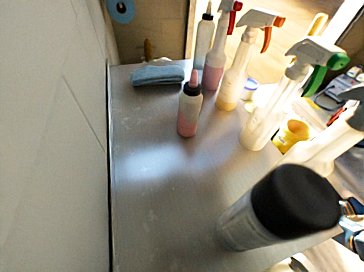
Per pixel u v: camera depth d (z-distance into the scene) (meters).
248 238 0.202
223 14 0.422
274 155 0.417
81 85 0.268
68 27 0.258
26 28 0.144
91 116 0.291
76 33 0.297
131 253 0.270
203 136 0.441
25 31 0.141
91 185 0.228
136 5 1.465
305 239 0.300
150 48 1.365
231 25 0.407
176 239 0.287
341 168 0.632
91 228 0.201
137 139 0.420
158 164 0.378
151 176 0.358
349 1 2.294
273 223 0.151
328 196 0.142
